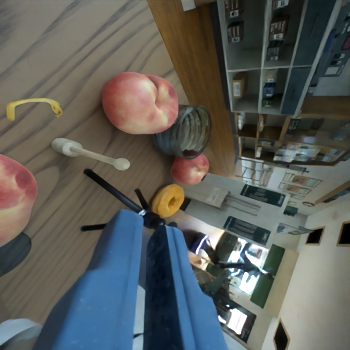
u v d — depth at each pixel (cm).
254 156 356.3
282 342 407.3
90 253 27.6
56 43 15.0
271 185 528.6
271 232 176.1
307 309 362.1
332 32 118.6
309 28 116.7
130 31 19.8
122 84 15.8
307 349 301.7
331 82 181.6
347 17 123.5
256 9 149.0
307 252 506.7
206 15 133.5
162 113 19.2
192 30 127.1
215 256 326.9
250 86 224.4
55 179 19.1
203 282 245.3
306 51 129.8
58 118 17.1
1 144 14.5
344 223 367.5
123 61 20.4
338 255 337.0
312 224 574.7
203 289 227.6
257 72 202.4
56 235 21.6
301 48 129.3
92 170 21.8
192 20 123.4
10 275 18.9
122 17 18.6
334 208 455.7
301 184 434.5
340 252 334.8
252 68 161.7
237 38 148.7
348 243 321.1
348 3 114.5
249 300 552.9
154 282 5.5
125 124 17.7
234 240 665.6
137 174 29.8
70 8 14.9
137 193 28.7
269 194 196.0
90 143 20.8
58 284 24.7
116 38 18.8
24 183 11.4
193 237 339.0
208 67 162.2
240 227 187.0
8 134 14.6
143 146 28.5
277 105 206.6
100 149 22.2
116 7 17.7
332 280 319.6
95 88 19.0
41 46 14.3
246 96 233.8
